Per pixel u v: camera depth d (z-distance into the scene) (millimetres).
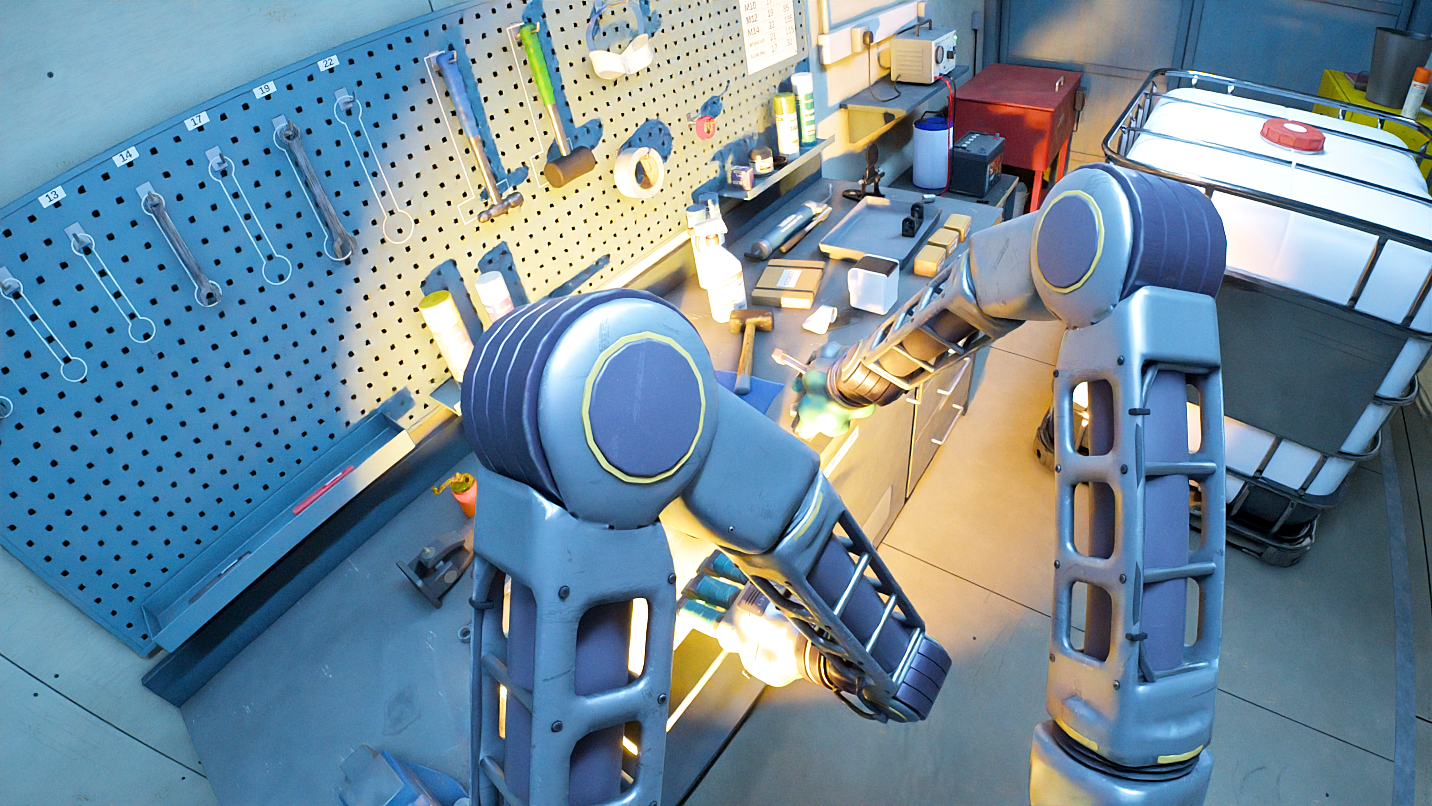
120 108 658
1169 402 345
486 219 1128
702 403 305
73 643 772
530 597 293
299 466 1029
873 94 2145
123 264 708
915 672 535
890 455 1712
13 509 651
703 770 1424
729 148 1777
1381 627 1407
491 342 303
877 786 1474
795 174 2065
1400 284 1061
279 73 796
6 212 564
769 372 1409
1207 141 1477
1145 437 347
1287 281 1259
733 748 1616
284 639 1033
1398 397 1175
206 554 916
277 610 1066
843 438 1361
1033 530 1976
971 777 1442
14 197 583
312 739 875
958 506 2109
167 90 700
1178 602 335
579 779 291
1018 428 2330
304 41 830
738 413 343
